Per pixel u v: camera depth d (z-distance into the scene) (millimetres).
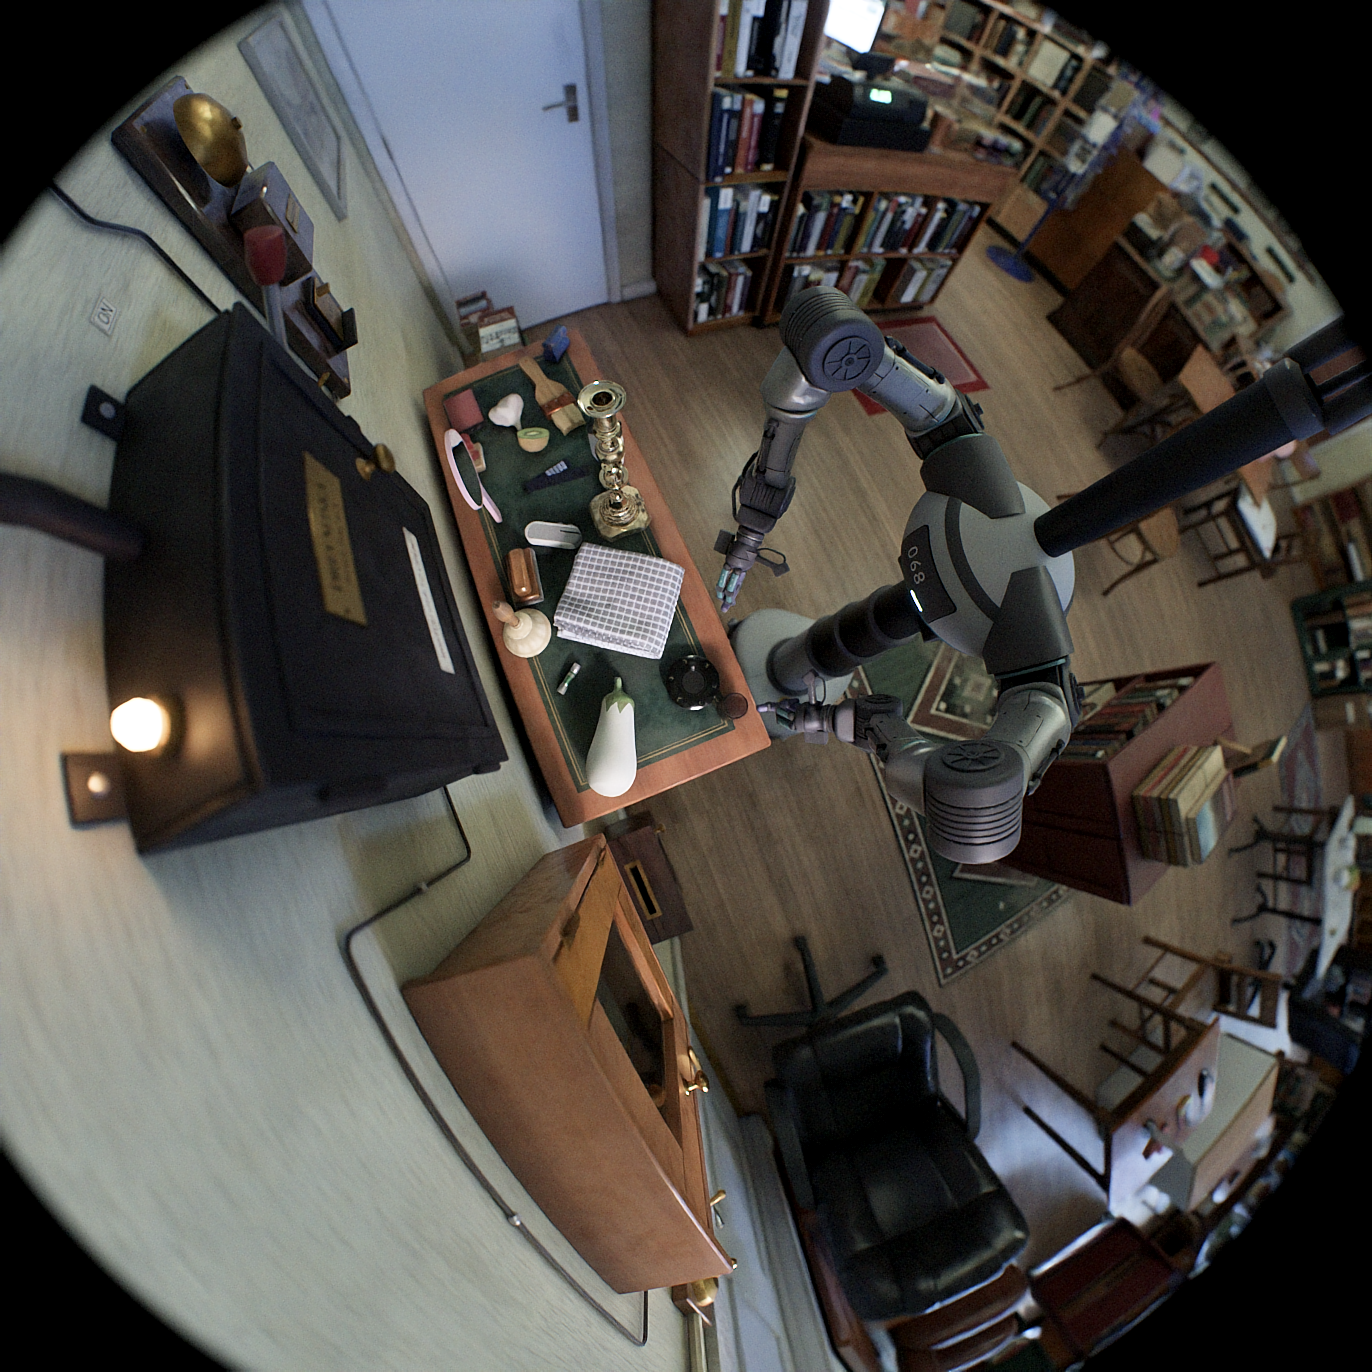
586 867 461
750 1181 1122
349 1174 124
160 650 118
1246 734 1625
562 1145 222
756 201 1128
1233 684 1654
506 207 1163
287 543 160
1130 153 787
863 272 1518
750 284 1627
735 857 1601
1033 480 1746
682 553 750
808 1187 845
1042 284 1912
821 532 1709
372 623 221
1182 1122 746
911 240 1336
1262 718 1633
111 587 121
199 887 137
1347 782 1566
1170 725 870
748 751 721
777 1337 505
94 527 97
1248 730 1627
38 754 81
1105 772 874
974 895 1572
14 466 72
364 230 688
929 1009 1044
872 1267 579
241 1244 61
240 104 180
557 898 366
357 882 246
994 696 1645
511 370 787
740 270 1461
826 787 1622
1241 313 1062
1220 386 1048
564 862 513
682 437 1747
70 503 85
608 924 444
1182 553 1727
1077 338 1776
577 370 786
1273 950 1395
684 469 1733
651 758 720
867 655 878
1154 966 1346
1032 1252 1298
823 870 1594
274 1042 135
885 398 402
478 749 312
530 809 661
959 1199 672
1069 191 1246
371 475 273
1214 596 1705
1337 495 1294
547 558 749
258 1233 70
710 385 1773
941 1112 948
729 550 599
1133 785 856
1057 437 1776
